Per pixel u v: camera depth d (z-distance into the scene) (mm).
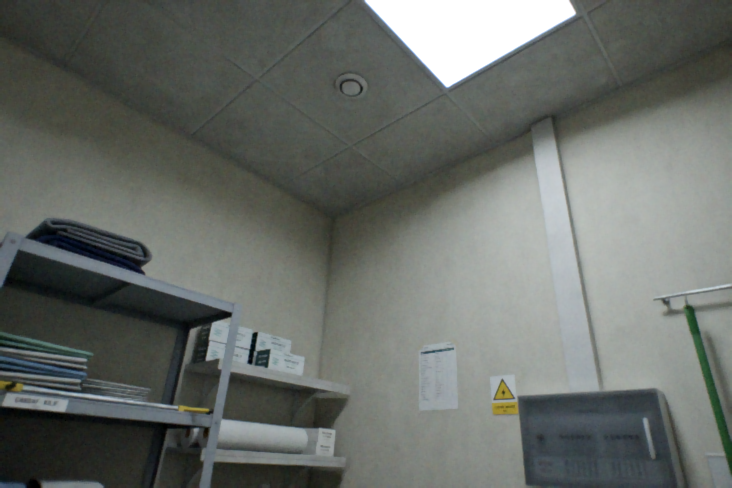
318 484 2287
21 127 1792
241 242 2436
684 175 1639
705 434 1337
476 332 1987
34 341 1334
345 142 2346
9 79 1806
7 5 1704
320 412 2465
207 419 1579
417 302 2281
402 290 2381
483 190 2254
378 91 2006
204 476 1516
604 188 1828
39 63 1909
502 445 1730
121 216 1991
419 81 1942
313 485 2307
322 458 2083
